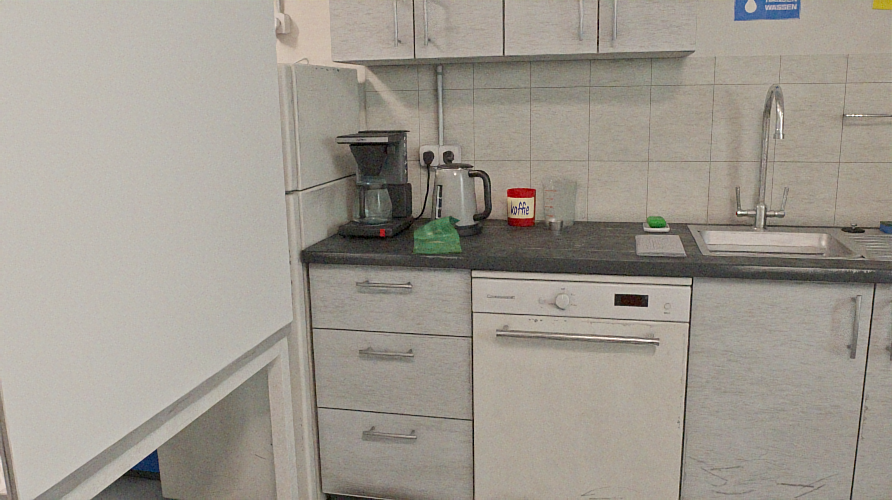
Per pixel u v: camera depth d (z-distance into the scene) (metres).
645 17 2.058
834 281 1.818
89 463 1.236
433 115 2.592
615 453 2.063
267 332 1.862
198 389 1.566
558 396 2.067
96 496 2.521
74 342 1.188
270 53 1.832
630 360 1.998
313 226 2.251
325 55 2.646
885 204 2.312
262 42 1.788
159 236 1.406
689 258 1.938
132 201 1.323
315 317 2.212
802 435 1.948
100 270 1.245
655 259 1.934
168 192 1.431
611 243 2.153
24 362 1.085
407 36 2.224
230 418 2.298
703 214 2.448
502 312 2.051
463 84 2.545
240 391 2.269
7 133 1.041
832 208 2.351
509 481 2.156
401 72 2.586
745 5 2.295
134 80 1.317
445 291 2.099
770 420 1.960
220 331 1.637
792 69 2.295
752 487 2.009
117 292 1.290
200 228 1.546
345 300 2.177
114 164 1.272
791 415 1.944
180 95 1.459
